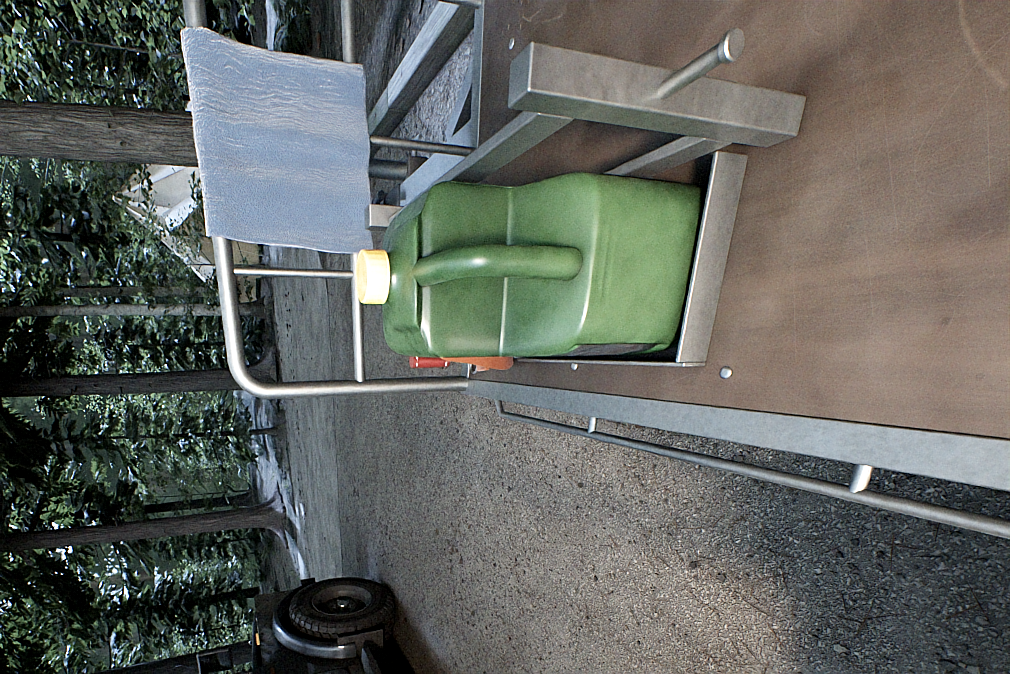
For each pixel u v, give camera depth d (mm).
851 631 892
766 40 376
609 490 1433
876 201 326
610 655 1515
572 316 421
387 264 449
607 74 306
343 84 690
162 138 4429
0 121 4075
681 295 436
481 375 858
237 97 661
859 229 336
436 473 2669
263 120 672
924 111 300
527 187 437
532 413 1753
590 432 656
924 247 307
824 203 353
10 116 4088
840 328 353
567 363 639
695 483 1160
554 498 1690
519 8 645
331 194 730
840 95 337
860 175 332
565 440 1596
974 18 276
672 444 1208
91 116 4237
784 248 382
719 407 447
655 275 421
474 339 483
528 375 725
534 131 349
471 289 465
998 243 278
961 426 301
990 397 288
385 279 451
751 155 396
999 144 273
